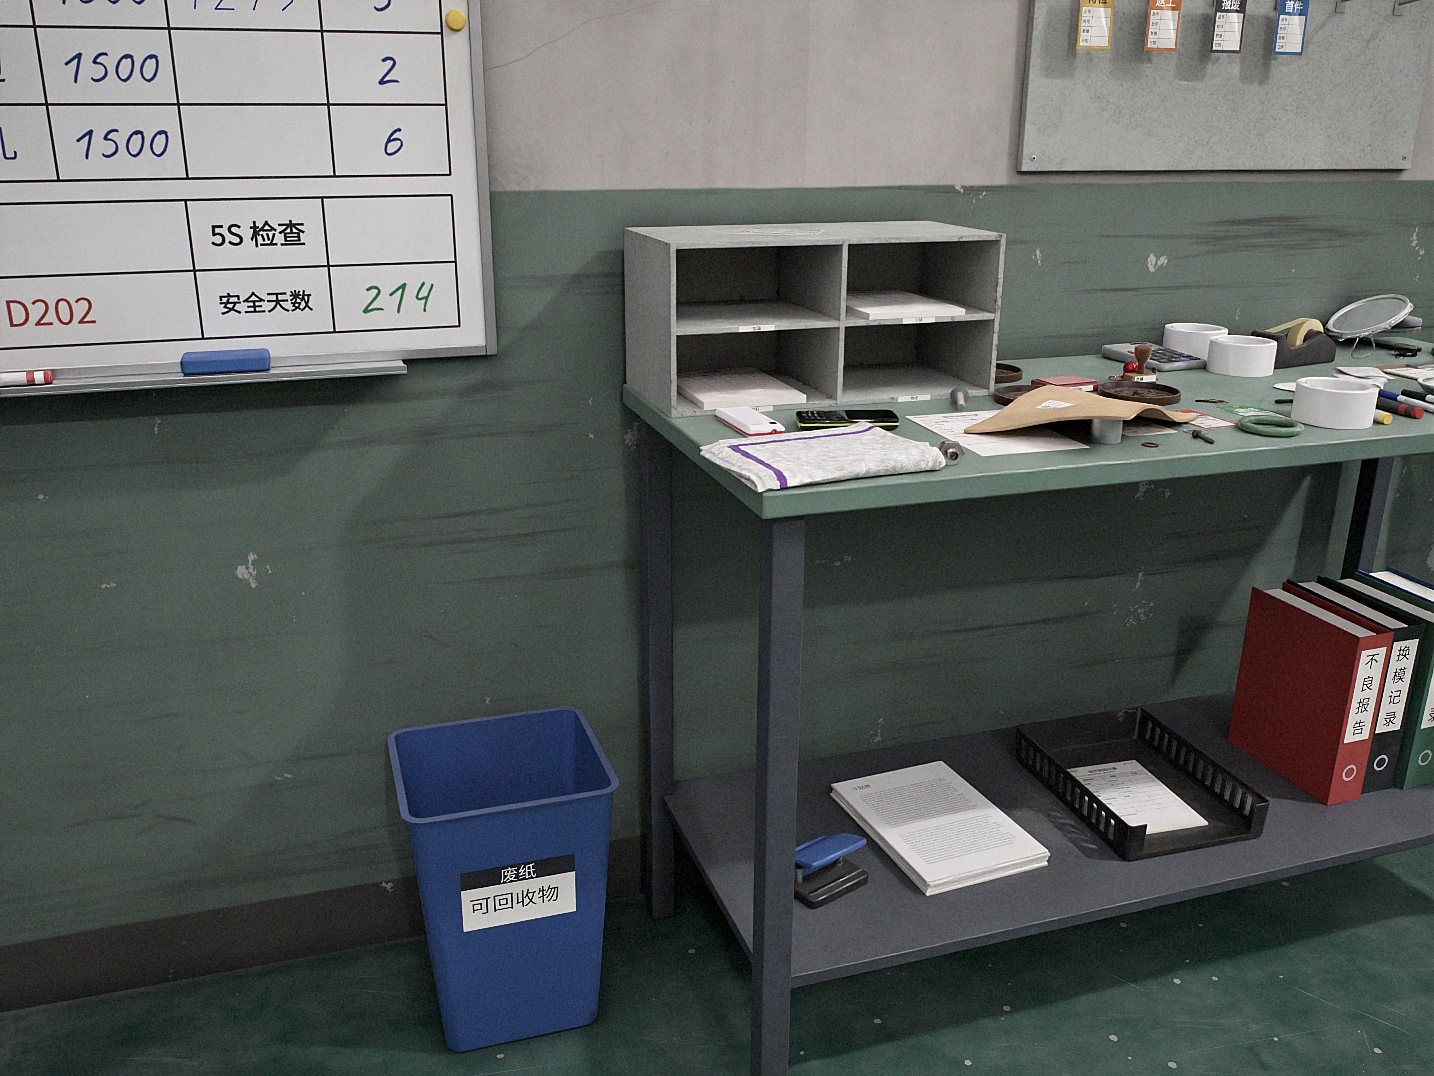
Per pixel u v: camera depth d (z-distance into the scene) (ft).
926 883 5.885
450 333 5.786
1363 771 6.664
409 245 5.604
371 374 5.462
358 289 5.595
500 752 6.357
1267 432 5.163
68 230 5.154
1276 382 6.235
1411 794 6.766
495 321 5.824
